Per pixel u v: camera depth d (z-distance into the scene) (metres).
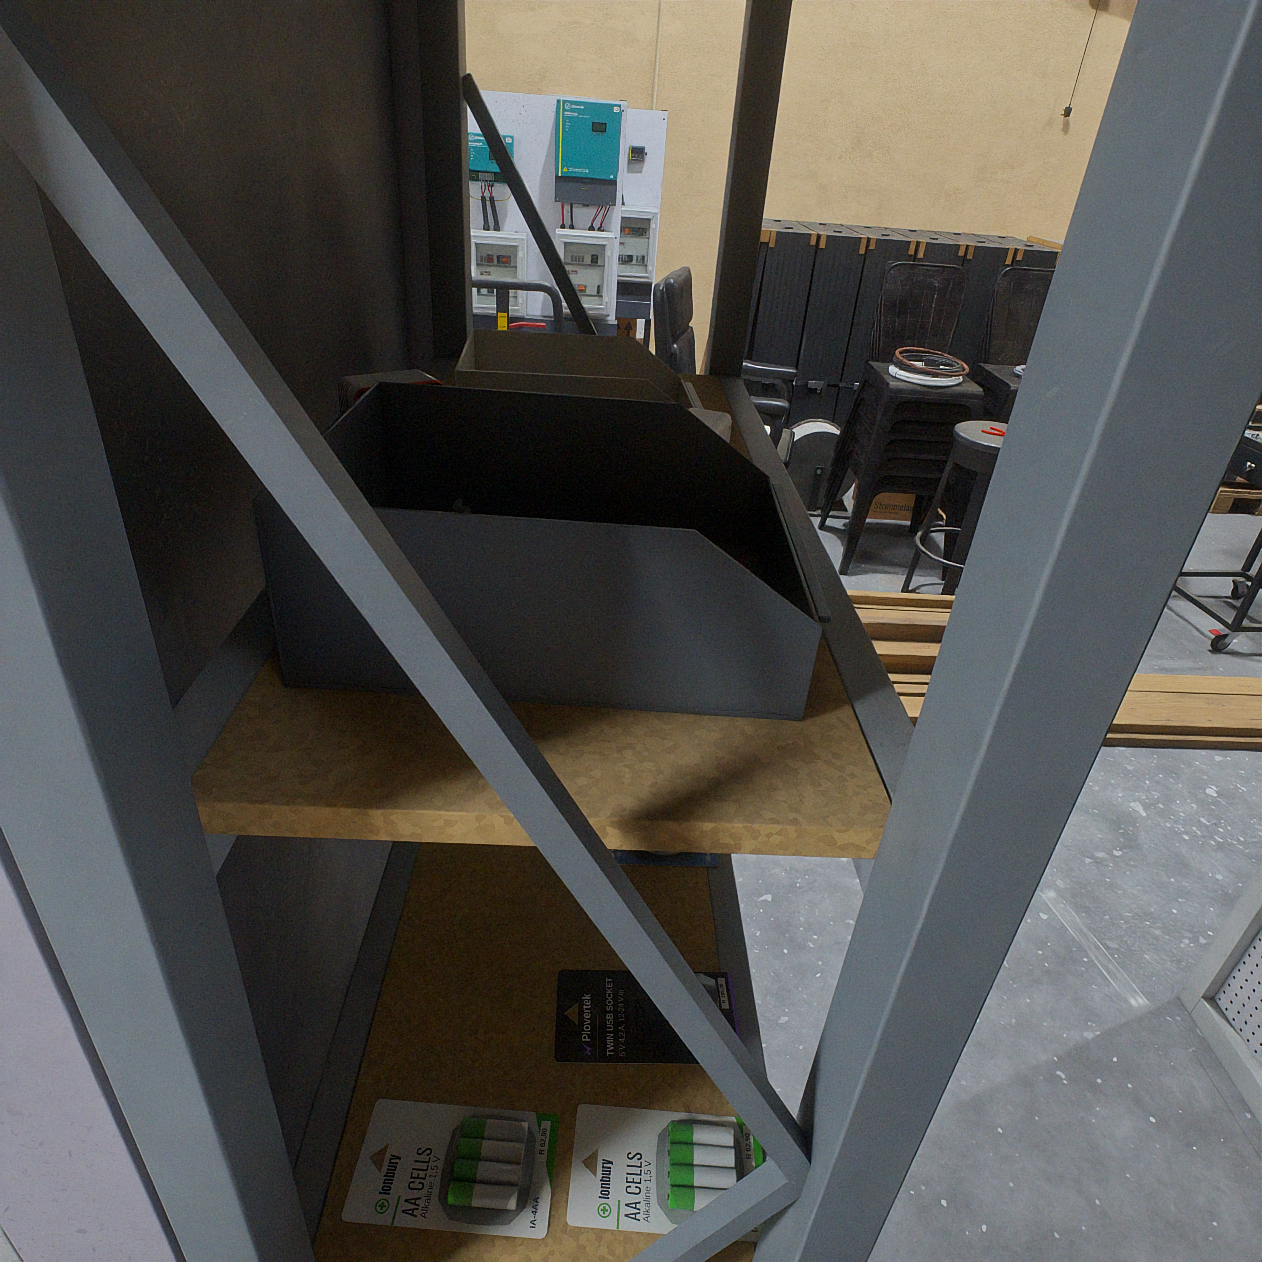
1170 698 3.030
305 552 0.383
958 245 4.249
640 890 0.868
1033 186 5.708
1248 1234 1.557
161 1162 0.398
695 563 0.381
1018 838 0.296
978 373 3.833
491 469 0.568
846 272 4.307
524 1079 0.690
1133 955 2.086
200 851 0.353
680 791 0.376
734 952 0.811
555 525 0.373
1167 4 0.201
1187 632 3.547
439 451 0.562
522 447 0.559
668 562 0.381
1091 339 0.225
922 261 4.285
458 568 0.385
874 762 0.406
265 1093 0.444
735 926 0.838
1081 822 2.490
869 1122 0.388
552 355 0.794
